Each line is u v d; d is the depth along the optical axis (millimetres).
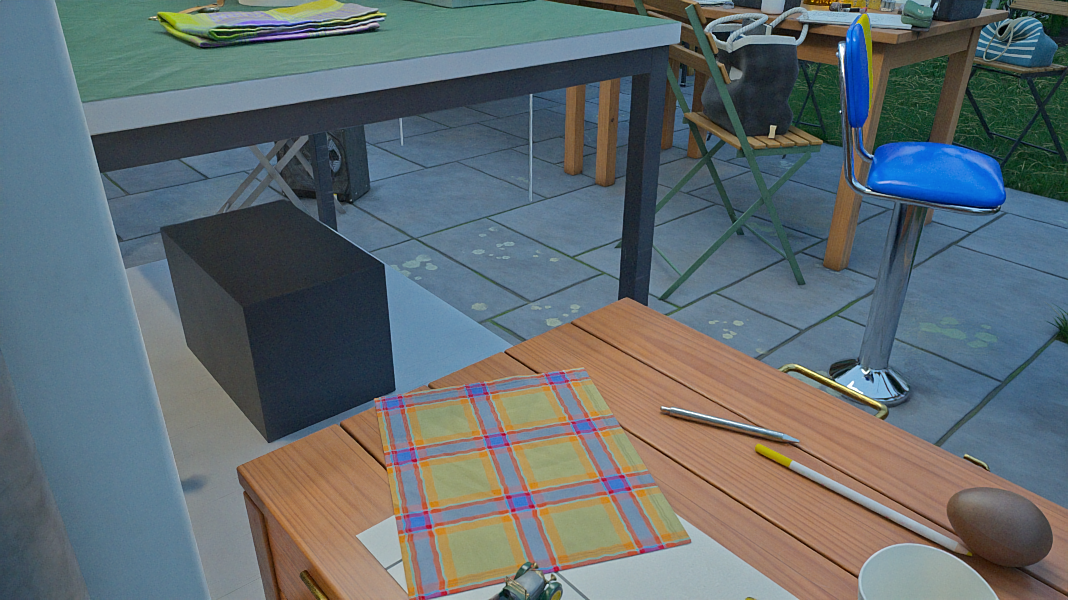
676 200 3041
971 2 2280
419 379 1494
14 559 269
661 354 920
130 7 1184
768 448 752
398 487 708
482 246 2628
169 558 420
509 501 692
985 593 487
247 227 1475
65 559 295
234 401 1415
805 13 2237
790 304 2274
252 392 1298
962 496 630
